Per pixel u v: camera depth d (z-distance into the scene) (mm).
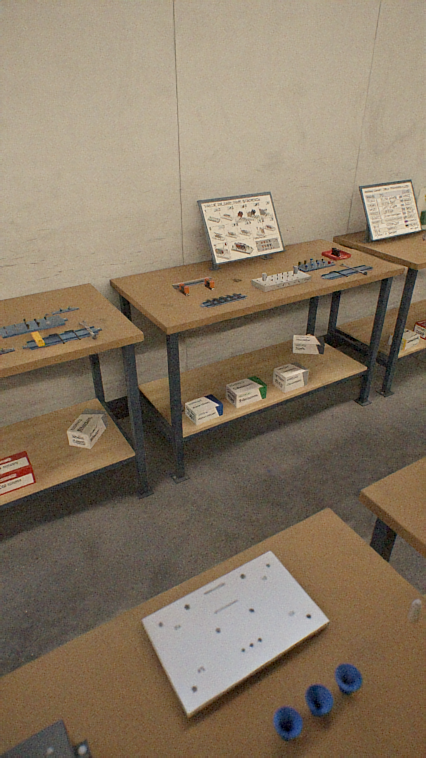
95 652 800
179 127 2223
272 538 1000
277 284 2218
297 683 757
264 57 2280
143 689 751
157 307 2049
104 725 709
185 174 2343
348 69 2546
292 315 3180
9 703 735
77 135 2017
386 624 839
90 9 1840
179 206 2404
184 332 2781
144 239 2388
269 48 2273
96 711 725
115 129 2083
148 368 2766
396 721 711
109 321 1930
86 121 2010
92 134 2045
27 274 2171
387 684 755
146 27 1966
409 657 791
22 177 1982
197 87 2182
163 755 677
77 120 1991
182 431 2245
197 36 2083
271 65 2316
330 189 2857
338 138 2717
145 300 2117
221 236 2383
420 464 1193
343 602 875
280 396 2563
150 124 2150
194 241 2540
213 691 724
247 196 2460
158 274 2409
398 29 2593
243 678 742
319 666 779
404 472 1168
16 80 1821
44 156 1989
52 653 799
